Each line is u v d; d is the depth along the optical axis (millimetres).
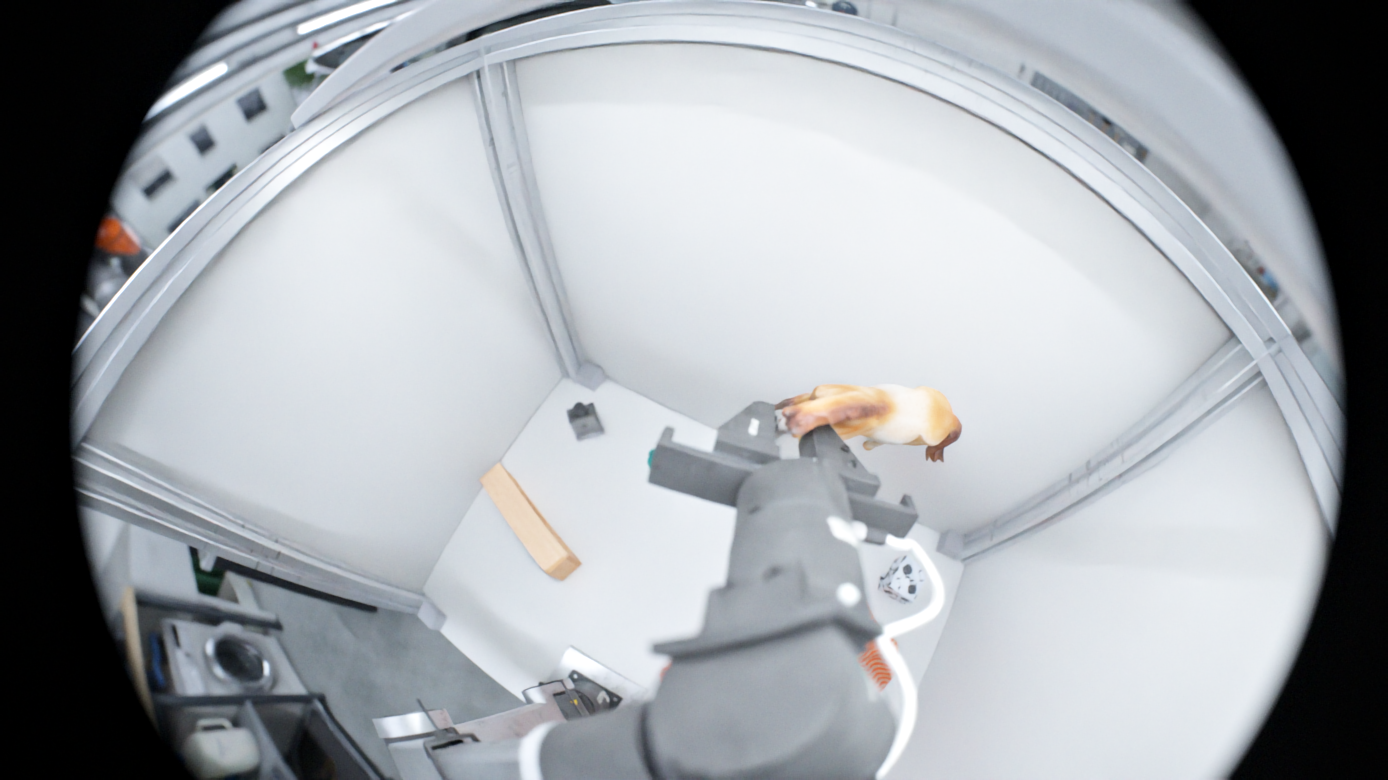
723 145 297
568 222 469
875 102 202
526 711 299
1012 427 374
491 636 531
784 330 460
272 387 211
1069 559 318
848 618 96
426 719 140
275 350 204
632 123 308
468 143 321
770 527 156
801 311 424
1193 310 124
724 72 230
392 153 236
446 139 289
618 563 616
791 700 75
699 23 173
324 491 314
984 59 1678
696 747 72
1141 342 187
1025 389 326
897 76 151
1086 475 322
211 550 124
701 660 102
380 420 391
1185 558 128
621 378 758
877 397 292
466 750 105
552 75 273
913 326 360
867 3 1771
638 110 292
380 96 164
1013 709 255
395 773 677
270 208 137
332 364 289
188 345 100
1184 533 140
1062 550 342
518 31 193
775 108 245
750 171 310
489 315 523
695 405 704
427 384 458
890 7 1705
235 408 166
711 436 732
